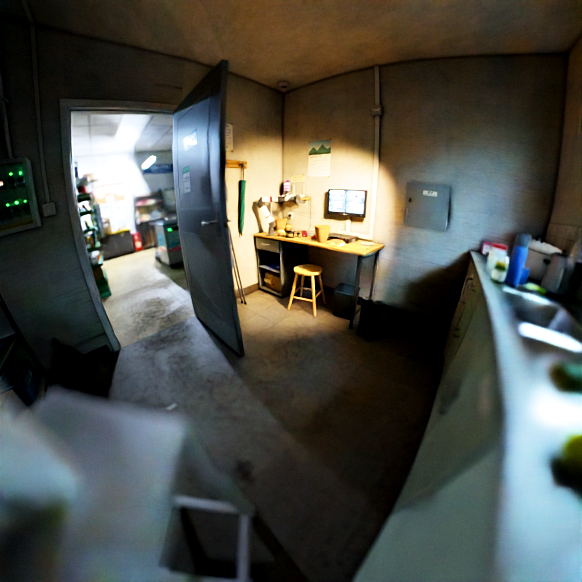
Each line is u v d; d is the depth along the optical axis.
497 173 1.117
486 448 0.257
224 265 1.265
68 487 0.115
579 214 0.587
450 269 1.635
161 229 3.258
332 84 1.644
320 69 1.476
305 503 0.650
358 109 1.620
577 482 0.091
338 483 0.736
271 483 0.734
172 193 5.868
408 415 1.063
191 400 1.139
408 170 1.588
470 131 1.122
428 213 1.544
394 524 0.409
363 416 1.091
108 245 4.211
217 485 0.340
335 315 2.151
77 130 2.075
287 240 2.088
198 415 1.047
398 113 1.423
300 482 0.745
